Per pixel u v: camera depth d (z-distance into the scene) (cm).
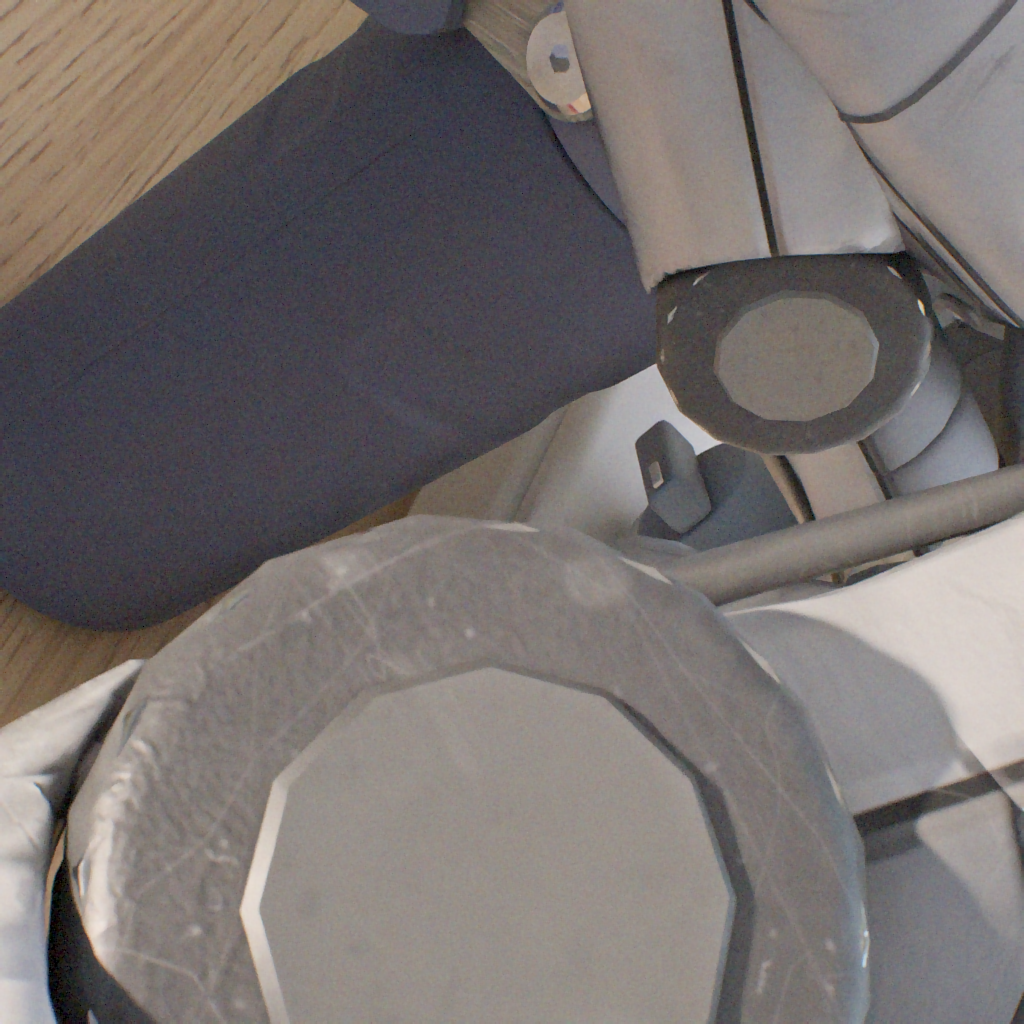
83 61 51.5
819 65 14.5
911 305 16.7
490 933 5.5
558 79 30.1
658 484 38.6
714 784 5.8
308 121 35.1
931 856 6.1
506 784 5.6
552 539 6.0
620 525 46.7
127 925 5.3
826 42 14.2
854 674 6.6
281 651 5.6
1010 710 6.6
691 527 38.9
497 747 5.6
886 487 18.2
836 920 5.8
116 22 52.7
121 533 41.4
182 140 52.9
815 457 18.4
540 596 5.9
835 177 15.3
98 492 40.7
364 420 36.6
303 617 5.7
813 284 16.5
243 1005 5.3
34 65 50.4
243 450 38.2
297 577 5.7
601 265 32.2
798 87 14.7
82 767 6.2
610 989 5.5
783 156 15.2
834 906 5.8
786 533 7.3
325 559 5.8
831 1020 5.7
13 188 48.7
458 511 48.9
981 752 6.4
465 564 5.8
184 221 37.5
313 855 5.4
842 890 5.8
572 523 45.7
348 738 5.6
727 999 5.7
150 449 39.2
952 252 15.8
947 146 14.6
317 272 34.8
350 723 5.6
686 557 7.2
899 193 15.4
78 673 45.4
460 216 32.6
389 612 5.7
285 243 35.2
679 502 38.6
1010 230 15.1
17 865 5.4
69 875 5.5
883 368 17.1
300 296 35.3
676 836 5.7
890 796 6.2
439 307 33.8
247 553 41.7
